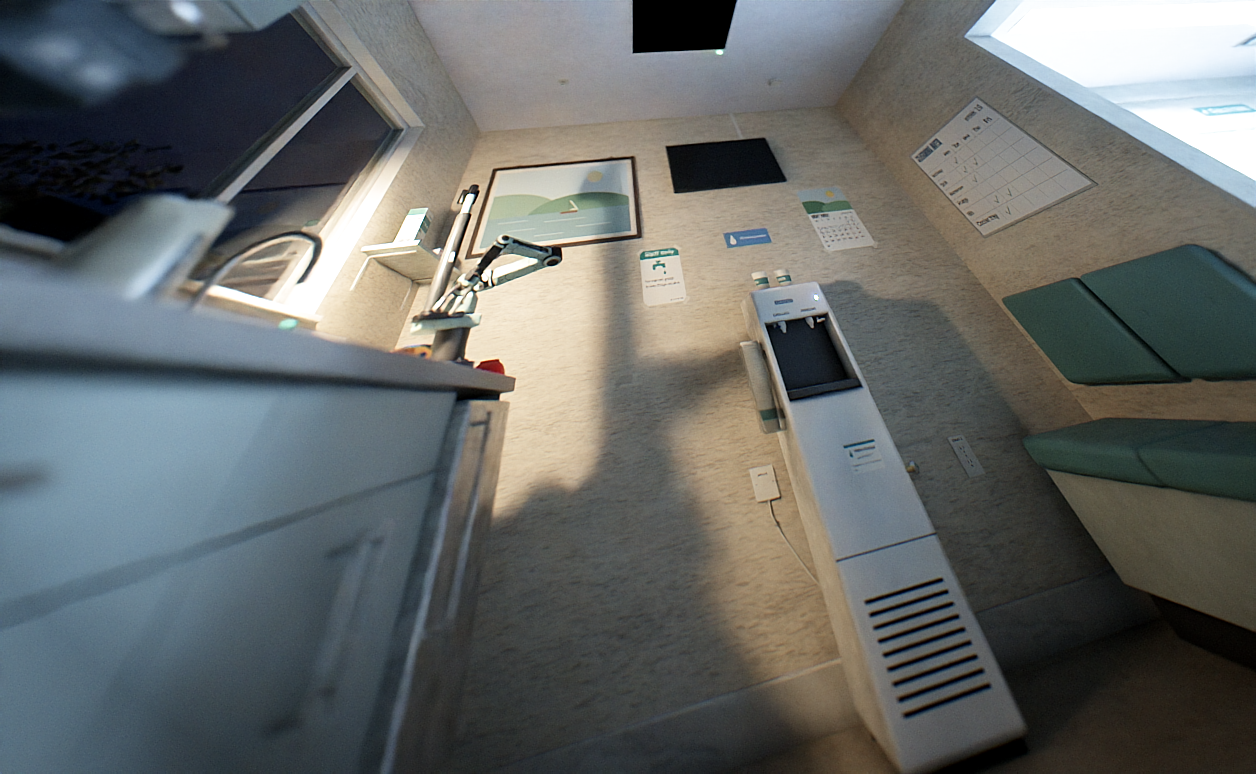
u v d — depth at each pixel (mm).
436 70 2250
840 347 1577
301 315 1202
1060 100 1654
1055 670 1075
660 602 1179
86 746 303
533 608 1161
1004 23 2835
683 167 2612
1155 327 1336
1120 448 1162
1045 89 1703
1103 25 3027
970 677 947
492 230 2210
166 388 368
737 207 2425
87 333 287
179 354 344
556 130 2960
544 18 2182
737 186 2508
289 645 480
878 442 1308
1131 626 1172
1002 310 1957
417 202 1963
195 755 375
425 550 762
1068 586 1231
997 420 1584
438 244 2134
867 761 928
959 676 947
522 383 1623
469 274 1214
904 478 1237
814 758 959
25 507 280
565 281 1991
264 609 451
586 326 1817
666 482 1395
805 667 1096
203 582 390
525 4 2091
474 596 910
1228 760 794
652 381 1647
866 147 2941
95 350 293
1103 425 1408
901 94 2579
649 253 2139
